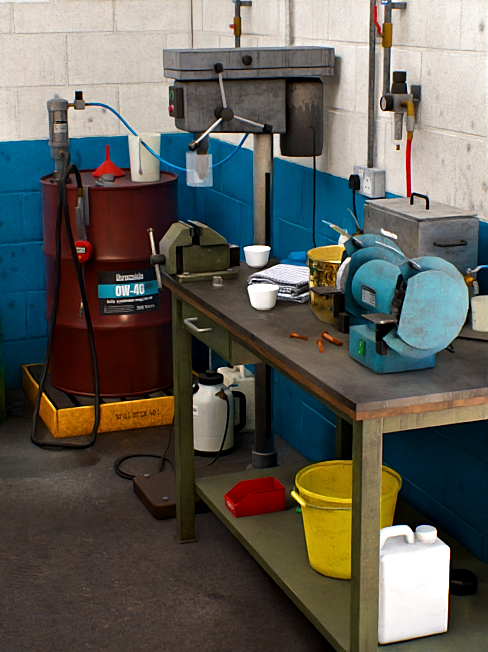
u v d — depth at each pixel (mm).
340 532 3388
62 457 4938
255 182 4328
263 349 3175
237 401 5150
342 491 3622
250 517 3856
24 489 4621
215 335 3614
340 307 3024
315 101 4270
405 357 2889
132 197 5094
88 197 5074
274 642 3516
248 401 5166
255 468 4574
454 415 2816
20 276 5690
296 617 3656
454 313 2806
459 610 3265
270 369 4476
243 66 4130
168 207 5234
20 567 3990
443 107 3645
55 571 3960
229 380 5139
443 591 3108
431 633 3127
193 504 4141
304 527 3509
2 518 4366
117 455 4954
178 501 4145
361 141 4173
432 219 3317
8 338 5735
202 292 3687
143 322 5233
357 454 2770
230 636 3551
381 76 3994
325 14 4346
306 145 4294
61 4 5477
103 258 5124
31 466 4846
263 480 3968
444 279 2777
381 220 3500
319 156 4507
